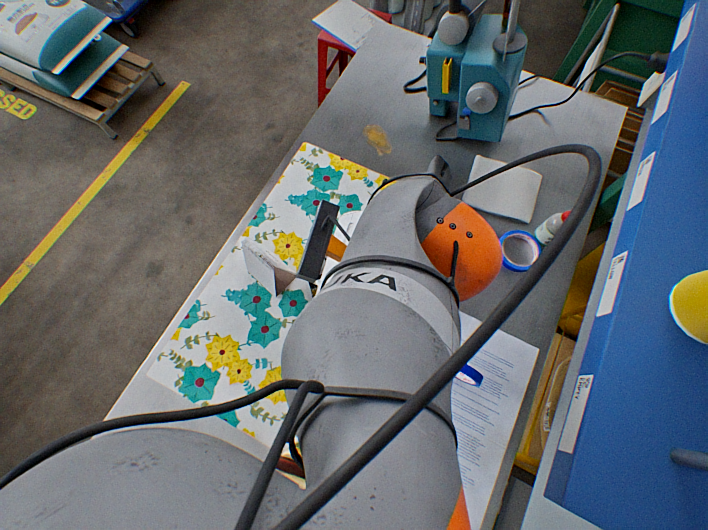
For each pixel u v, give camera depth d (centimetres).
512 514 77.4
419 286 27.7
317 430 21.4
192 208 182.8
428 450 18.5
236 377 73.1
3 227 180.0
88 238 177.5
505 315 12.3
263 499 14.6
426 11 204.6
